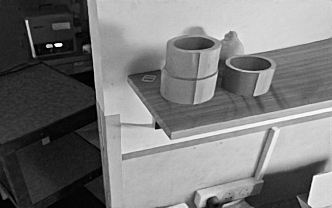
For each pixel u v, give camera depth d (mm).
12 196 1479
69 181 1547
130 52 681
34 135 1228
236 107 563
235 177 1048
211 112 556
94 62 758
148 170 926
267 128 937
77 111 1324
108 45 659
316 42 773
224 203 1128
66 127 1315
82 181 1555
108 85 717
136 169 911
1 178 1602
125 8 621
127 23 640
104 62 680
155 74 702
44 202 1450
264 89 590
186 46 610
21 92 1516
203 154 940
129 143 842
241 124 543
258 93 590
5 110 1382
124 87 731
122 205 996
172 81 572
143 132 830
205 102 586
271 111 544
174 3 638
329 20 757
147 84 665
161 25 660
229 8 673
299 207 1153
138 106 774
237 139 935
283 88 607
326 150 1075
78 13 2792
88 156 1700
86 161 1666
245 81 578
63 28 2327
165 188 997
